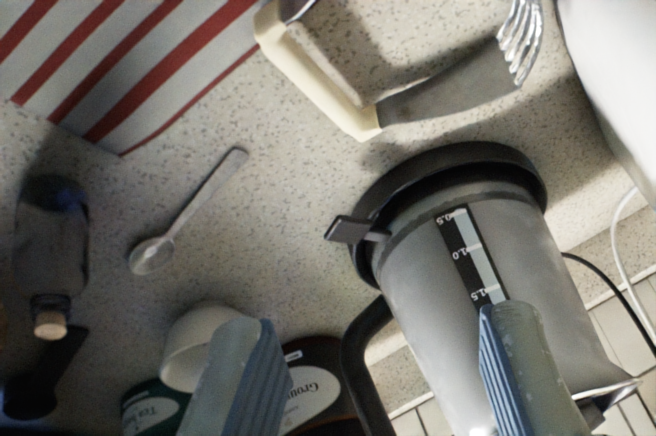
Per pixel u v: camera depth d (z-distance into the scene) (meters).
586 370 0.377
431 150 0.412
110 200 0.319
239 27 0.267
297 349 0.547
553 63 0.392
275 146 0.347
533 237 0.419
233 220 0.384
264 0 0.262
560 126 0.456
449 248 0.393
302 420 0.514
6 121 0.247
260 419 0.108
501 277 0.387
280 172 0.368
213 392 0.100
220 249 0.402
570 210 0.575
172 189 0.336
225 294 0.448
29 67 0.229
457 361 0.377
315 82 0.291
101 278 0.367
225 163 0.335
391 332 0.633
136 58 0.254
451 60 0.352
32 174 0.278
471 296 0.380
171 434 0.475
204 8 0.250
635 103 0.298
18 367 0.399
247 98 0.308
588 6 0.297
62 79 0.242
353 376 0.449
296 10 0.250
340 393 0.540
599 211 0.602
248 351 0.109
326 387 0.536
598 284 0.621
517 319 0.120
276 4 0.254
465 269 0.386
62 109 0.254
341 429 0.518
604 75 0.319
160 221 0.352
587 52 0.325
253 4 0.261
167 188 0.333
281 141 0.346
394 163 0.411
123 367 0.464
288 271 0.461
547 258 0.417
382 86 0.346
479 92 0.341
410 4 0.304
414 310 0.403
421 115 0.343
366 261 0.476
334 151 0.375
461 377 0.375
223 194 0.360
